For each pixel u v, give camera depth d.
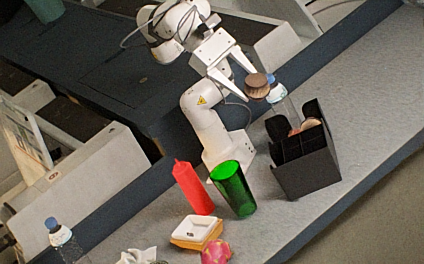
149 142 2.923
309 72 3.013
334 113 2.764
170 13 2.289
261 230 2.452
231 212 2.587
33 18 4.251
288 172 2.448
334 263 2.493
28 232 2.724
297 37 3.008
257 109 2.947
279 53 2.988
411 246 2.617
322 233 2.450
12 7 4.438
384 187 2.520
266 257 2.347
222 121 2.894
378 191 2.513
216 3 3.458
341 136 2.644
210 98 2.646
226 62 2.633
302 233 2.373
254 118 2.949
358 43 3.056
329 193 2.446
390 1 3.110
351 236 2.501
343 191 2.425
